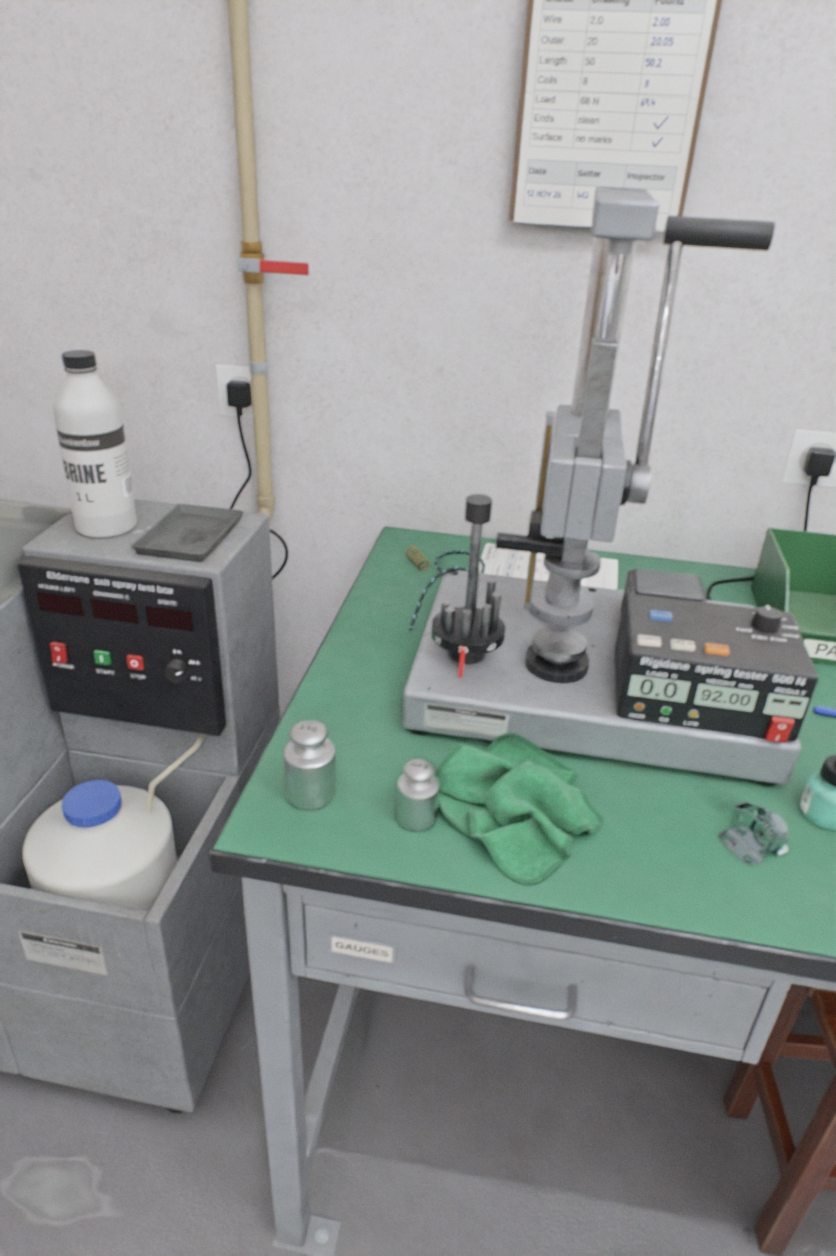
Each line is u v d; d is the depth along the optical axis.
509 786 0.800
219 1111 1.345
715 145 1.059
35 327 1.352
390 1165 1.285
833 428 1.203
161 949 1.083
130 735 1.290
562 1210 1.241
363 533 1.429
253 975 0.882
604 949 0.771
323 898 0.808
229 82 1.125
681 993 0.788
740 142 1.053
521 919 0.735
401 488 1.374
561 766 0.878
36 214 1.261
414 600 1.183
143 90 1.149
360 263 1.210
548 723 0.875
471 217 1.153
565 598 1.022
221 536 1.171
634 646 0.831
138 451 1.430
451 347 1.245
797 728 0.829
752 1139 1.339
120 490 1.160
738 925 0.716
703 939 0.707
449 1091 1.387
